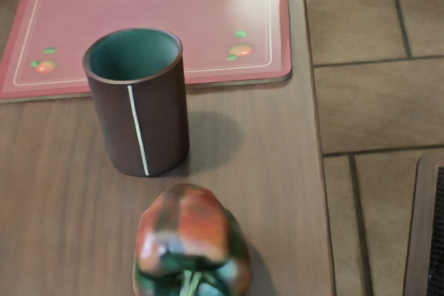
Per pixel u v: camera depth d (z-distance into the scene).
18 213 0.857
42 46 1.025
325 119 2.144
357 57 2.290
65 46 1.021
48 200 0.865
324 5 2.455
